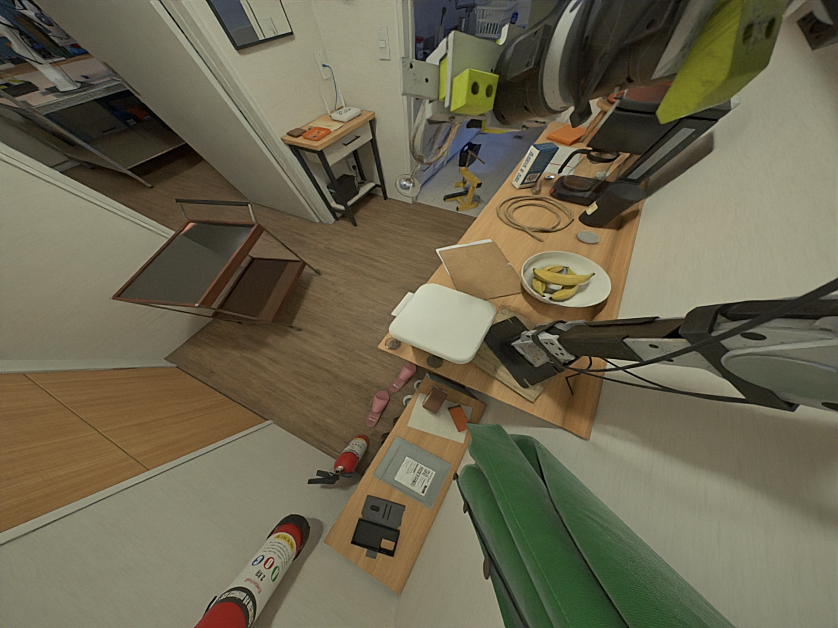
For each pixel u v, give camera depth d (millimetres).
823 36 76
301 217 1990
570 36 110
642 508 252
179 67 949
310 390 1252
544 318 533
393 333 318
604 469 314
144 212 2082
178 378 1215
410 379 1273
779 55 504
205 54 866
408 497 690
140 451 707
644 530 240
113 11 825
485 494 296
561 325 328
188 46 854
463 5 1685
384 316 1482
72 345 976
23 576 388
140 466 660
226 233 993
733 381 144
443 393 764
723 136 512
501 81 146
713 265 348
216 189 2249
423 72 145
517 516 221
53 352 938
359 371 1301
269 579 461
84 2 838
